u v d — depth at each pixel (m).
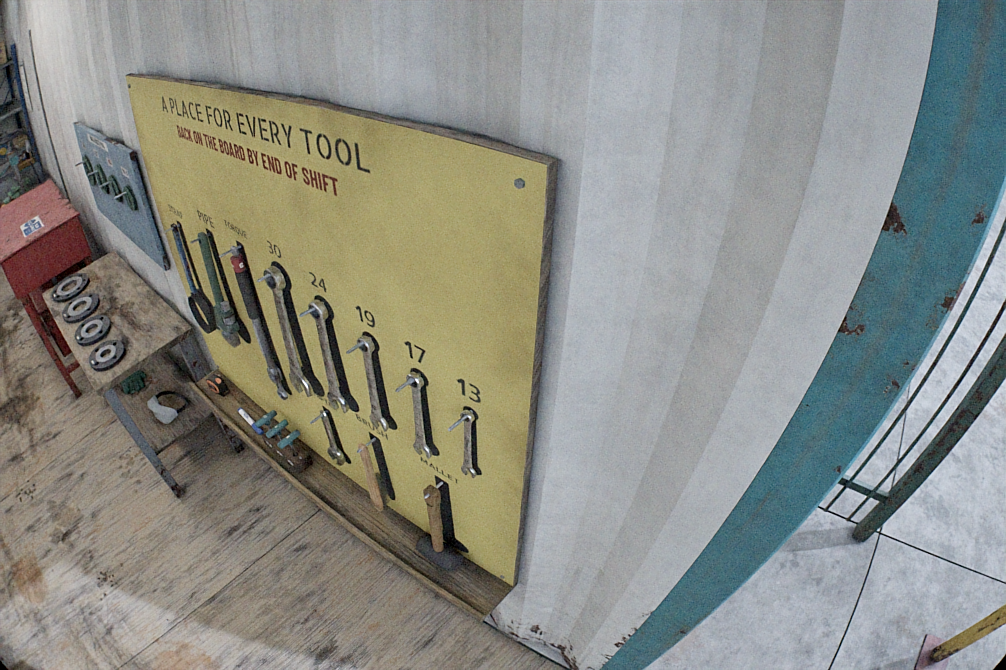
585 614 1.167
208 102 0.858
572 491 0.880
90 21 1.178
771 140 0.418
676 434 0.670
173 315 1.765
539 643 1.532
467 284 0.687
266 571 1.712
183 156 1.039
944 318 0.368
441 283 0.717
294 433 1.386
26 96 2.602
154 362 2.198
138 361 1.570
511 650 1.530
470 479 0.974
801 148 0.392
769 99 0.404
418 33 0.580
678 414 0.656
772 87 0.396
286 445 1.462
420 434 0.946
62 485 1.850
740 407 0.560
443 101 0.627
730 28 0.395
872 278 0.400
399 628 1.583
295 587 1.674
